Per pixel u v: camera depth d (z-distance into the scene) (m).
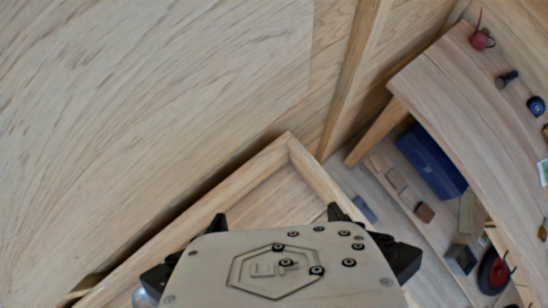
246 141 0.419
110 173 0.147
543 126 0.487
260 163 0.402
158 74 0.116
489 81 0.541
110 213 0.184
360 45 0.336
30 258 0.122
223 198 0.420
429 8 0.466
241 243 0.114
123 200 0.186
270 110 0.254
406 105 0.557
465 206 1.057
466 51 0.573
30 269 0.128
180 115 0.159
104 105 0.103
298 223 0.497
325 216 0.498
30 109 0.066
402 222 1.275
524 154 0.472
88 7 0.059
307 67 0.228
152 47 0.100
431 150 0.971
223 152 0.259
